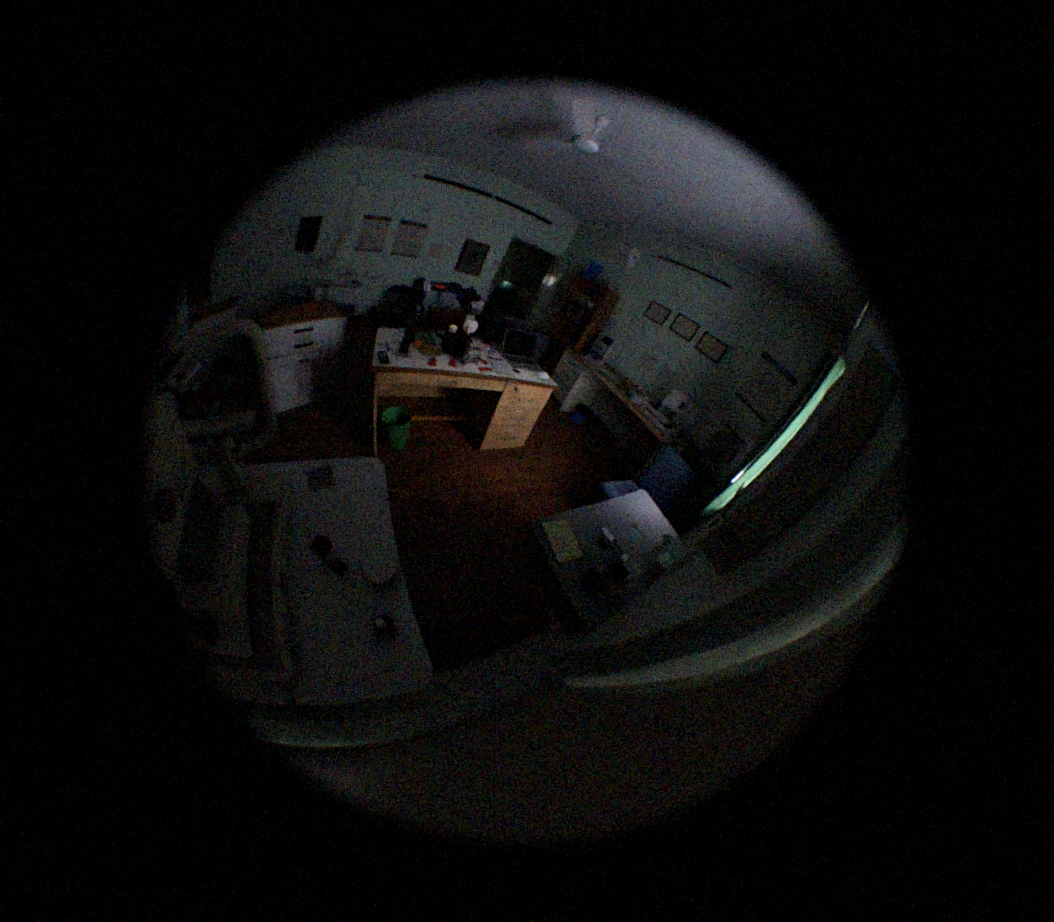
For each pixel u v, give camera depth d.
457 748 0.204
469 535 1.507
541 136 0.806
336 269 2.143
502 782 0.106
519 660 0.600
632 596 0.705
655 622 0.339
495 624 1.164
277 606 0.239
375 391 1.226
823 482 0.176
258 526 0.302
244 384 1.265
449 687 0.483
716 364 1.957
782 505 0.238
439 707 0.338
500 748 0.192
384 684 0.287
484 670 0.619
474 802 0.068
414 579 1.160
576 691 0.406
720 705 0.101
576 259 3.325
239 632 0.134
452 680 0.581
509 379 1.586
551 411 3.189
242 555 0.223
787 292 1.037
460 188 1.976
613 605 0.656
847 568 0.079
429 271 2.966
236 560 0.198
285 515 0.377
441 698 0.377
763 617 0.164
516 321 3.496
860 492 0.083
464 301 1.200
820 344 0.914
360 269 2.370
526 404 1.869
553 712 0.278
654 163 0.715
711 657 0.210
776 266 0.912
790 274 0.822
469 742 0.224
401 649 0.358
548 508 1.958
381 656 0.327
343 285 2.263
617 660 0.353
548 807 0.055
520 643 1.031
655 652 0.291
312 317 1.156
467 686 0.451
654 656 0.291
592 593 0.654
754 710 0.063
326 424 1.546
